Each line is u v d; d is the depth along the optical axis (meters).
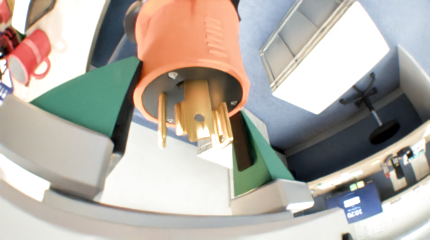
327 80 0.781
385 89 1.397
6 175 0.296
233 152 0.083
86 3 0.188
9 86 0.249
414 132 0.712
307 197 0.064
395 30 0.840
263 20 0.924
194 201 1.546
